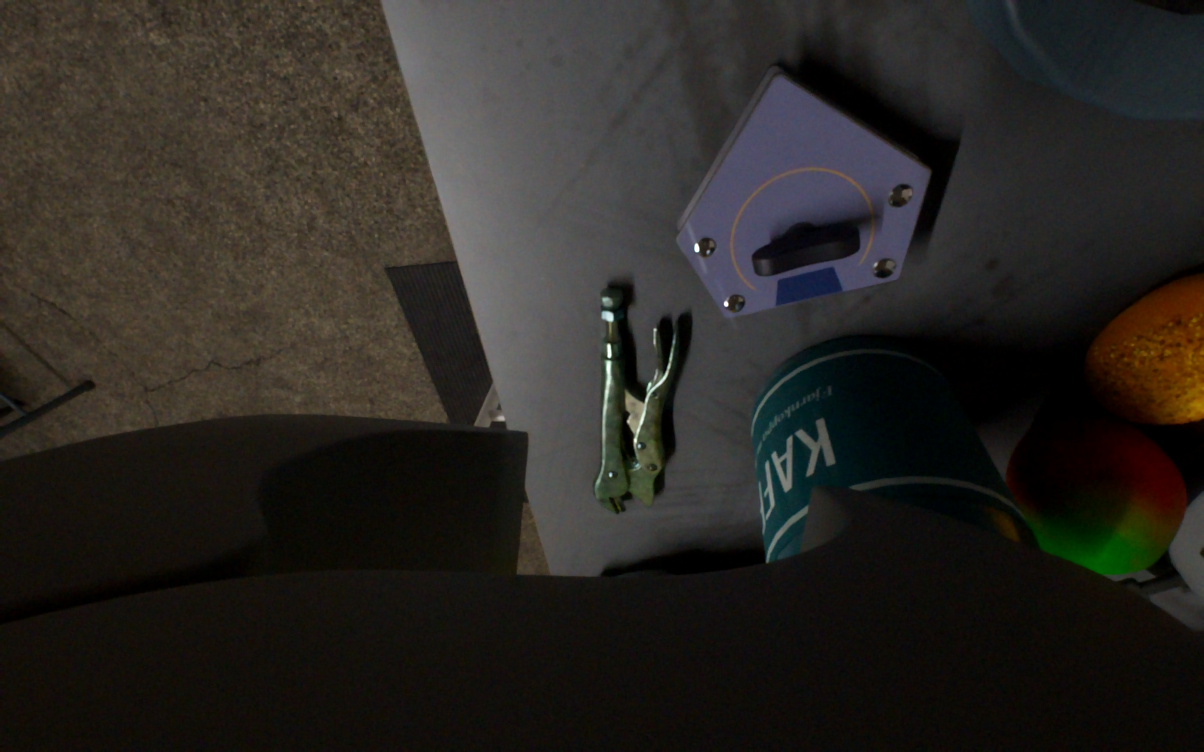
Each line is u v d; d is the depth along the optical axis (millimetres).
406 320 1399
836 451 235
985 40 207
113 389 1657
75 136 1190
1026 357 286
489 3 215
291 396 1602
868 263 244
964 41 208
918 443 225
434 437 71
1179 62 173
